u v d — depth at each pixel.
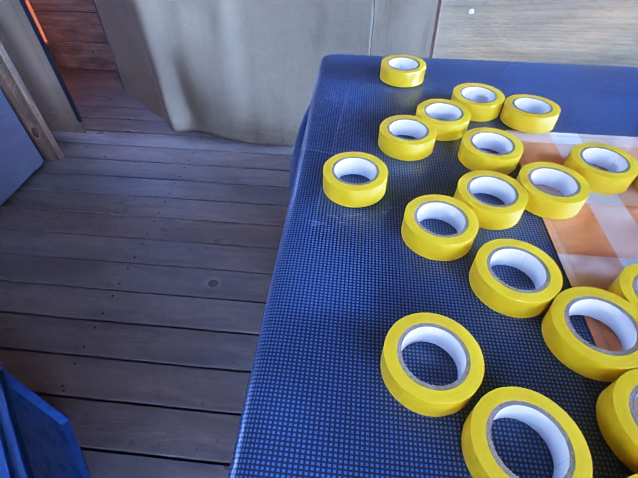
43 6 2.106
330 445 0.218
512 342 0.263
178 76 1.516
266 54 1.494
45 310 1.182
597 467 0.212
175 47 1.427
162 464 0.898
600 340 0.263
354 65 0.562
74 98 2.098
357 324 0.271
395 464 0.213
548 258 0.289
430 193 0.370
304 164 0.397
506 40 0.669
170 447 0.923
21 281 1.259
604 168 0.396
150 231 1.413
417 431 0.224
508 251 0.298
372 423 0.227
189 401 0.997
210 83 1.526
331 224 0.338
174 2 1.341
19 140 1.523
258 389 0.238
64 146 1.785
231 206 1.507
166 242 1.376
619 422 0.209
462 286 0.295
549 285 0.272
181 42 1.413
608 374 0.236
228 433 0.945
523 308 0.268
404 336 0.244
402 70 0.508
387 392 0.240
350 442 0.219
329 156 0.407
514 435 0.223
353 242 0.324
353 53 1.468
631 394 0.219
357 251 0.318
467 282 0.298
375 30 1.398
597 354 0.236
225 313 1.177
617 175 0.356
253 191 1.569
